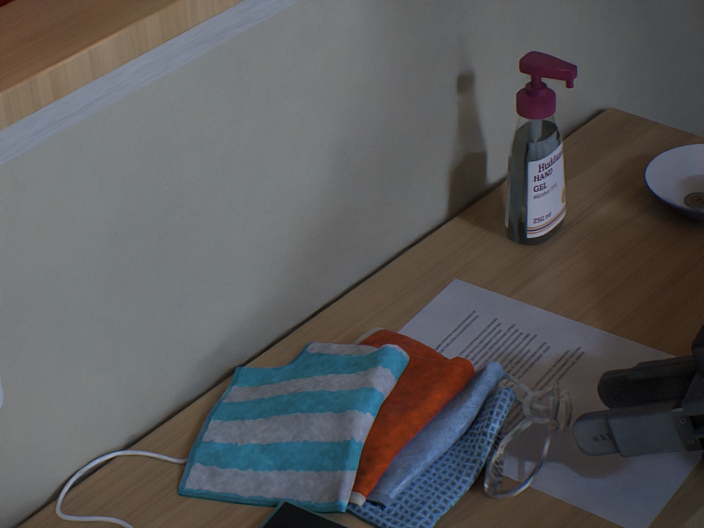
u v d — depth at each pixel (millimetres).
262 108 1130
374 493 1051
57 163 1008
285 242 1202
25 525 1086
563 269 1255
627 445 995
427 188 1311
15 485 1084
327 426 1083
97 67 726
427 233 1334
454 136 1312
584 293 1225
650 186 1296
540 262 1266
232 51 1087
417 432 1077
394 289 1261
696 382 968
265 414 1121
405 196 1292
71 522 1083
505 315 1214
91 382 1102
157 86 1048
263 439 1106
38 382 1065
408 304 1242
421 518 1032
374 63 1203
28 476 1090
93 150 1027
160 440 1143
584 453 1020
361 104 1209
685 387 1026
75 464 1120
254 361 1206
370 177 1250
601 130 1424
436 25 1242
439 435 1072
